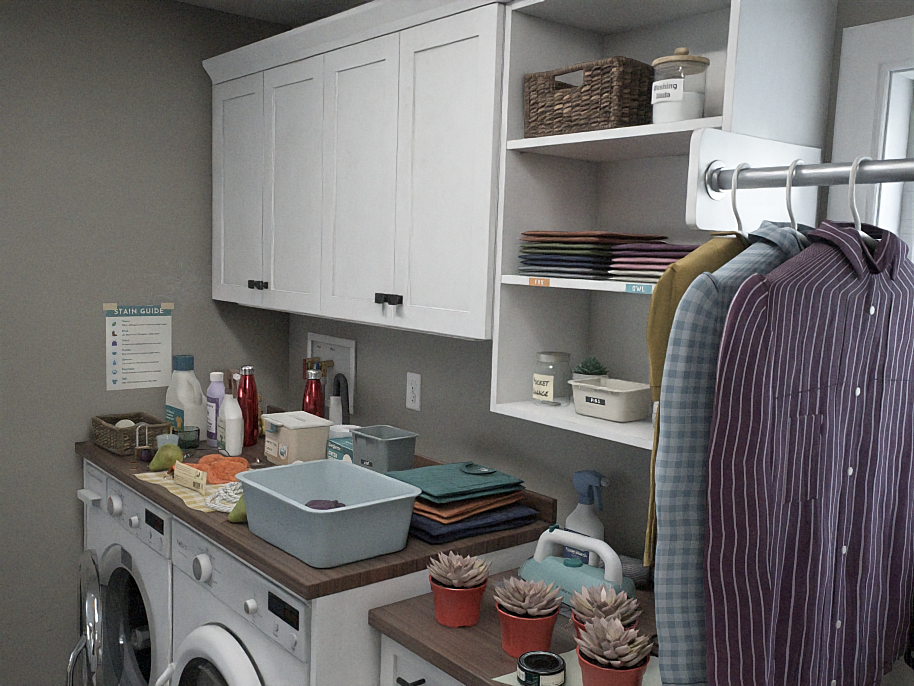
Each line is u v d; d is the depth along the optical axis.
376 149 2.217
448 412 2.551
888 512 1.327
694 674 1.187
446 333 2.017
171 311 2.971
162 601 2.341
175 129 2.916
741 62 1.446
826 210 1.647
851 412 1.240
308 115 2.468
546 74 1.792
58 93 2.678
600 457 2.105
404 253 2.130
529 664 1.504
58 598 2.836
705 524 1.173
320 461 2.129
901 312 1.277
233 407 2.694
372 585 1.786
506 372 1.938
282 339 3.253
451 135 1.985
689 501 1.166
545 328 2.003
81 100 2.722
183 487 2.325
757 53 1.472
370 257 2.259
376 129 2.213
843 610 1.289
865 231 1.268
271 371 3.238
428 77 2.040
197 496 2.247
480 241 1.911
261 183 2.687
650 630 1.733
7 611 2.743
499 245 1.895
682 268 1.269
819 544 1.202
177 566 2.235
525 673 1.483
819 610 1.221
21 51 2.604
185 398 2.872
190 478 2.289
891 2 1.544
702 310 1.145
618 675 1.387
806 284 1.129
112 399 2.877
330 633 1.732
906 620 1.397
